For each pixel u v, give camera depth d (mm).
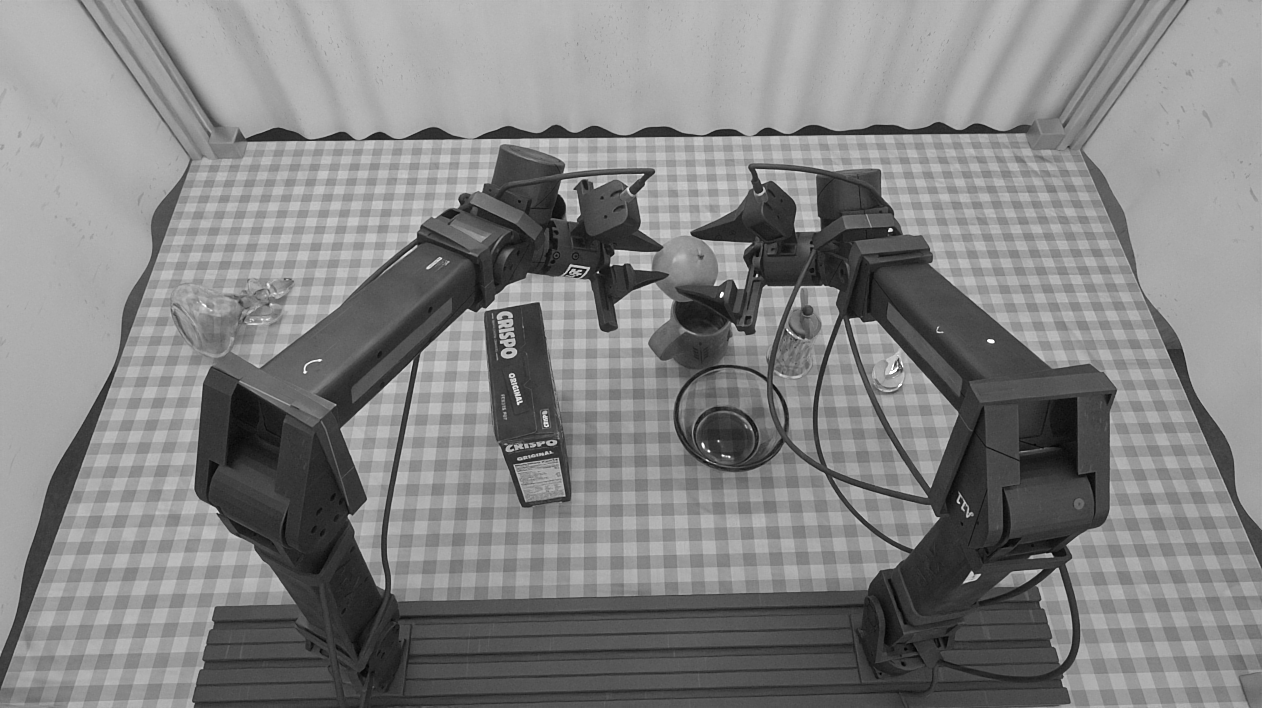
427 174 1209
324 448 475
